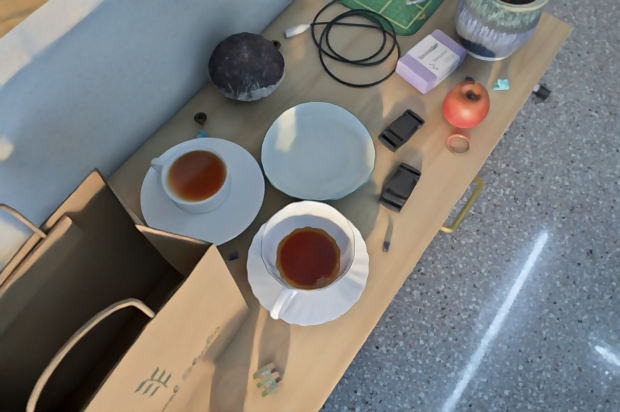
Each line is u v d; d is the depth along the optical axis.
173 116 0.672
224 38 0.673
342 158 0.639
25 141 0.485
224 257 0.583
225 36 0.673
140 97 0.596
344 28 0.745
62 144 0.531
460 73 0.711
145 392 0.368
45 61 0.452
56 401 0.489
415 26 0.745
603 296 1.376
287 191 0.600
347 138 0.651
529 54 0.729
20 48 0.421
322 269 0.536
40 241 0.347
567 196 1.512
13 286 0.339
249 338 0.543
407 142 0.658
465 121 0.631
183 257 0.397
